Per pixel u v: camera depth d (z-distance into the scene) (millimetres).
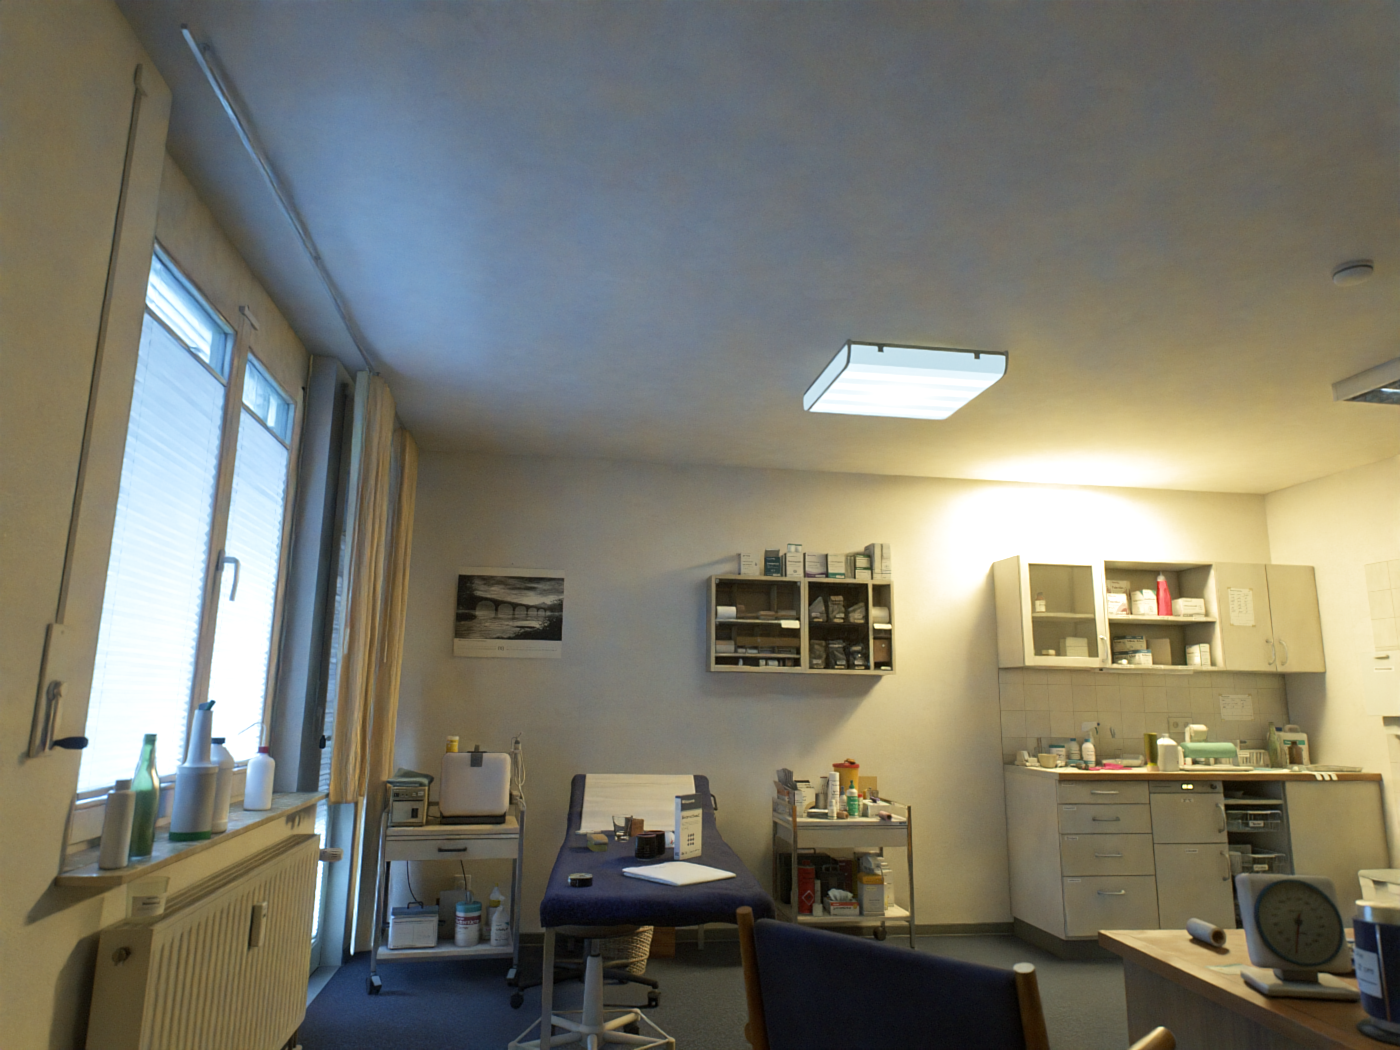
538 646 4924
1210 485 5581
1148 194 2443
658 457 5123
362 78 2030
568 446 4928
